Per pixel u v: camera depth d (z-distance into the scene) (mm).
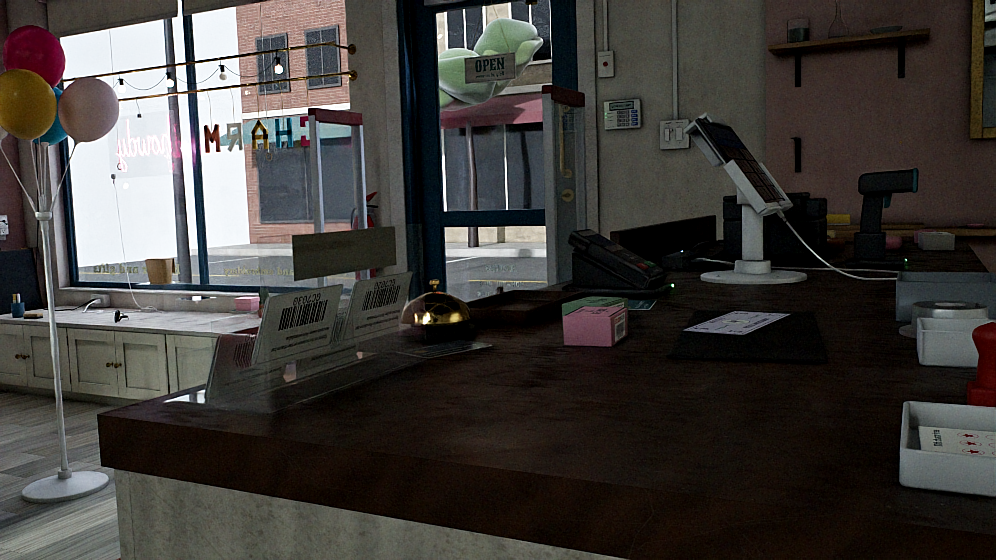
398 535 506
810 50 3173
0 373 4896
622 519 438
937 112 3020
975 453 448
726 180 3427
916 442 481
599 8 3601
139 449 606
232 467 565
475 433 540
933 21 2998
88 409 4461
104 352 4470
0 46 5366
